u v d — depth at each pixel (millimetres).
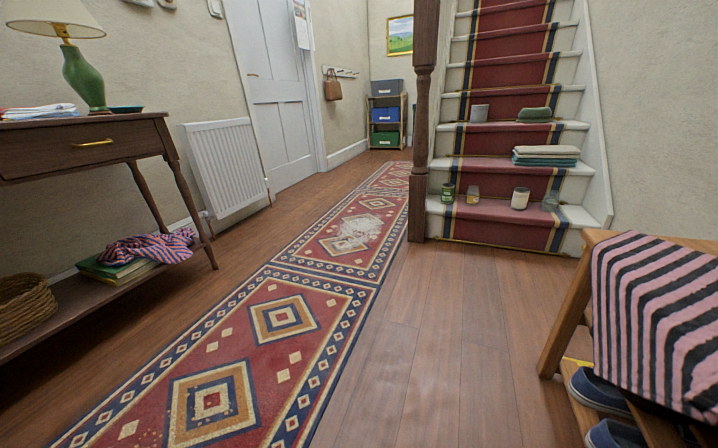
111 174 1193
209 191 1547
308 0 2405
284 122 2432
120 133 901
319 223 1783
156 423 696
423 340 889
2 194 914
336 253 1420
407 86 3947
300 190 2498
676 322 330
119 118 876
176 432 674
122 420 708
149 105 1304
